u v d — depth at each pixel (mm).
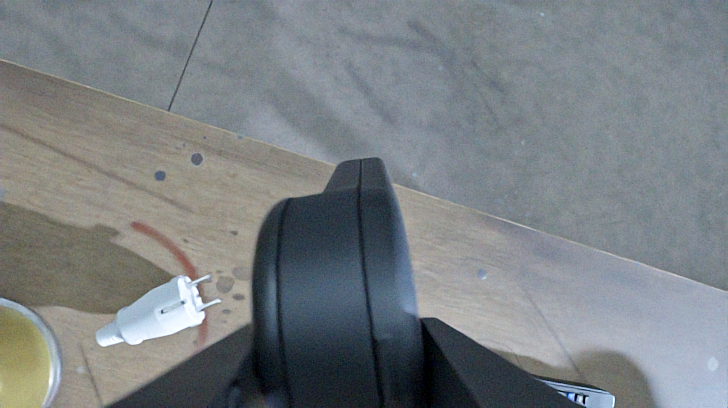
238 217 310
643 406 334
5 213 288
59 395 279
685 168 1381
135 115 309
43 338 272
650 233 1333
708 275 1344
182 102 1183
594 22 1403
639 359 339
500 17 1356
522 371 77
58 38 1158
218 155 313
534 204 1290
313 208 104
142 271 296
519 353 326
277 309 89
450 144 1277
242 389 81
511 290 331
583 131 1345
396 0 1313
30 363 252
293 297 88
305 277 90
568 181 1316
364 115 1252
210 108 1192
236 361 81
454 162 1272
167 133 310
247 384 85
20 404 242
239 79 1214
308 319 87
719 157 1406
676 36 1444
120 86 1165
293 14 1261
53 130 300
